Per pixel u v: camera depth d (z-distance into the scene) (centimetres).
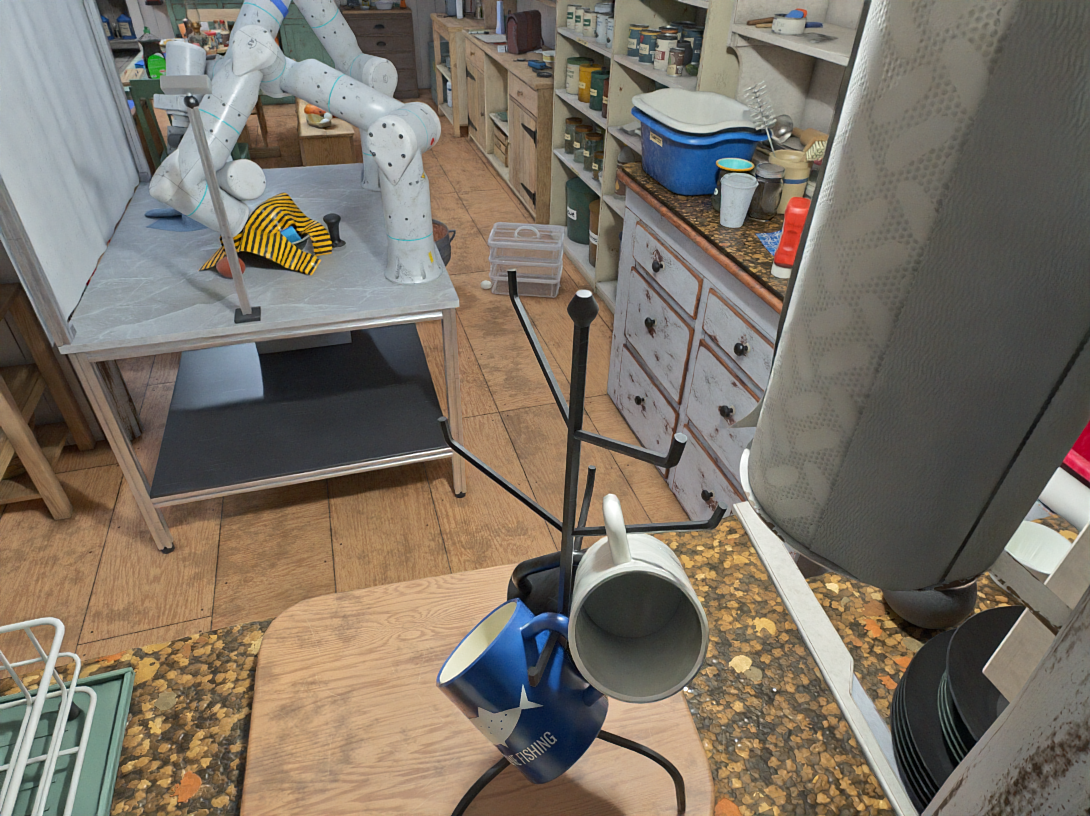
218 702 69.0
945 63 23.1
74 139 188.8
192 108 139.6
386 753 62.7
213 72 190.3
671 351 208.3
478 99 496.7
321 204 232.2
